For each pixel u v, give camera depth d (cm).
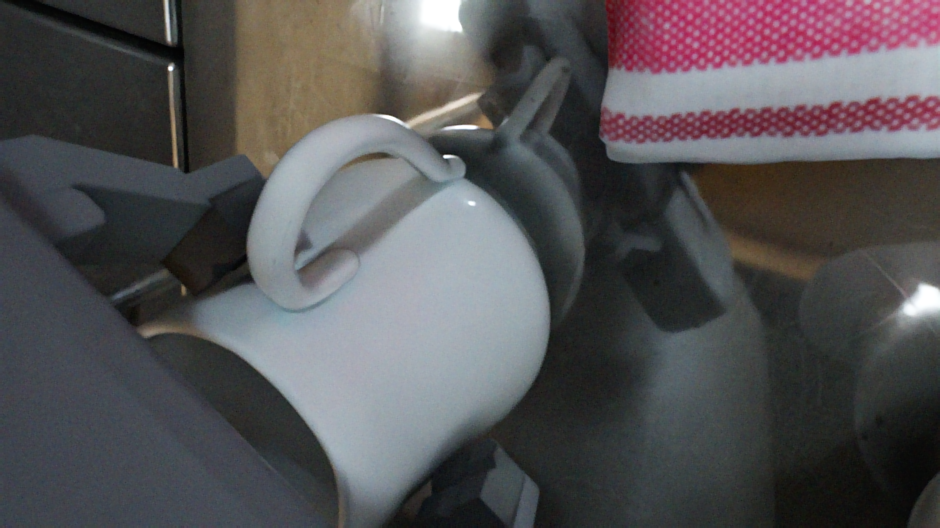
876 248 12.9
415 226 12.4
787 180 13.1
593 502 19.2
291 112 18.1
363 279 10.9
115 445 5.1
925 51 9.7
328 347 9.6
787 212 13.4
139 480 5.1
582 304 16.5
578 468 18.9
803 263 13.6
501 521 10.0
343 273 10.5
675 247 14.8
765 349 14.8
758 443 15.9
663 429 17.0
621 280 15.7
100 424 5.1
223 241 9.0
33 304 5.2
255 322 9.3
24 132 23.9
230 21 17.7
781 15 10.3
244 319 9.3
